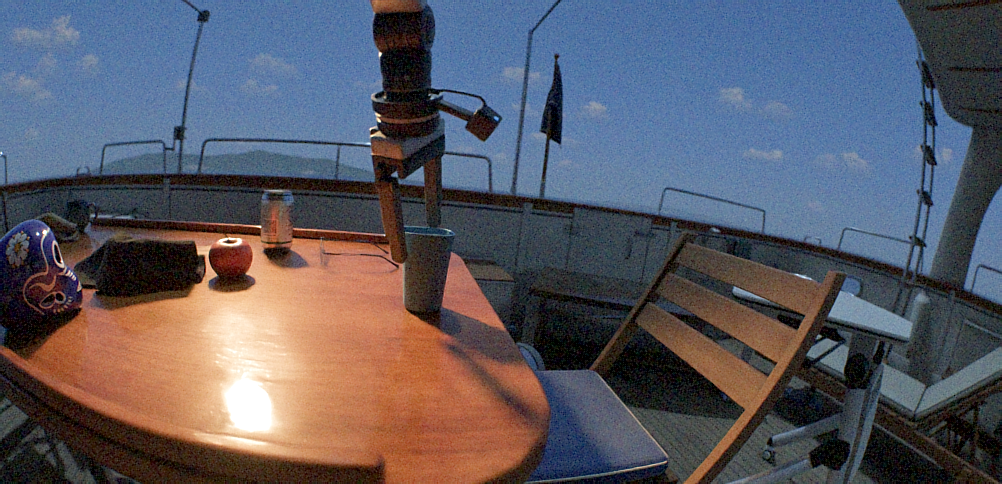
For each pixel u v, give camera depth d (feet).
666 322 2.360
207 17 5.444
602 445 1.709
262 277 1.538
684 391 5.315
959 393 1.164
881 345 1.950
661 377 5.812
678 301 2.358
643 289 6.326
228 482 0.439
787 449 3.495
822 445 1.788
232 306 1.148
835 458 1.655
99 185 5.380
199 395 0.628
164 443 0.401
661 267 2.697
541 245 8.053
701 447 3.824
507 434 0.717
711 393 5.228
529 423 0.763
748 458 3.476
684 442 3.958
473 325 1.328
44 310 0.539
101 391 0.480
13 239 0.399
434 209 1.419
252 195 6.503
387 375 0.899
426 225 7.427
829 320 1.790
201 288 1.255
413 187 7.142
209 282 1.343
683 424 4.370
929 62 1.911
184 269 1.219
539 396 0.883
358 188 6.960
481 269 6.596
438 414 0.763
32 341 0.440
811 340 1.297
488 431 0.722
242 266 1.450
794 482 2.824
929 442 1.402
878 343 1.941
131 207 5.784
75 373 0.473
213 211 6.359
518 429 0.738
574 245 8.225
